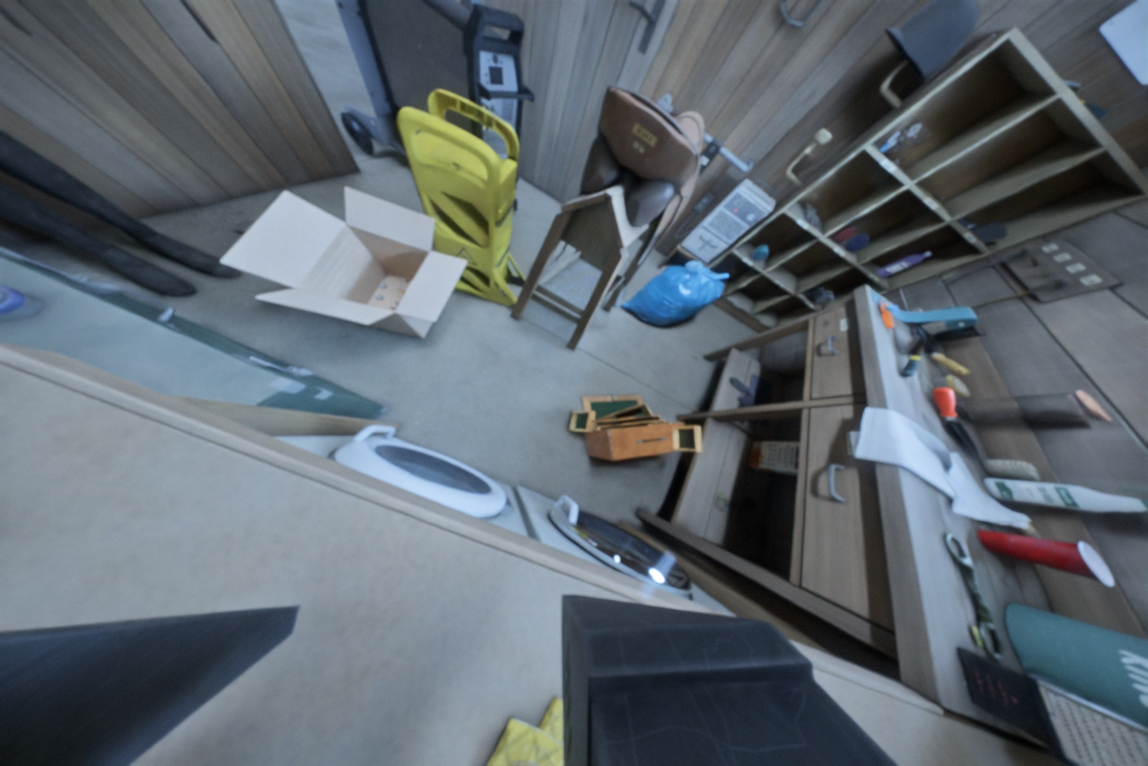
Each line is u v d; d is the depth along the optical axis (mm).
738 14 1056
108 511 166
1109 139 856
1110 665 385
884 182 1301
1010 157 1093
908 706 327
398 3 867
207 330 774
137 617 155
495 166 676
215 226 1015
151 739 50
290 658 169
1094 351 770
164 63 768
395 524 215
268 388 483
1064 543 484
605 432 1006
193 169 946
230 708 154
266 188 1135
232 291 950
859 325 913
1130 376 692
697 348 1840
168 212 973
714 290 1437
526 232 1666
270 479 199
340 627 182
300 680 167
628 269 1272
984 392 880
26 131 690
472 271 1167
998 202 1212
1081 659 402
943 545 499
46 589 148
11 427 165
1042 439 730
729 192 1606
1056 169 946
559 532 615
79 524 160
